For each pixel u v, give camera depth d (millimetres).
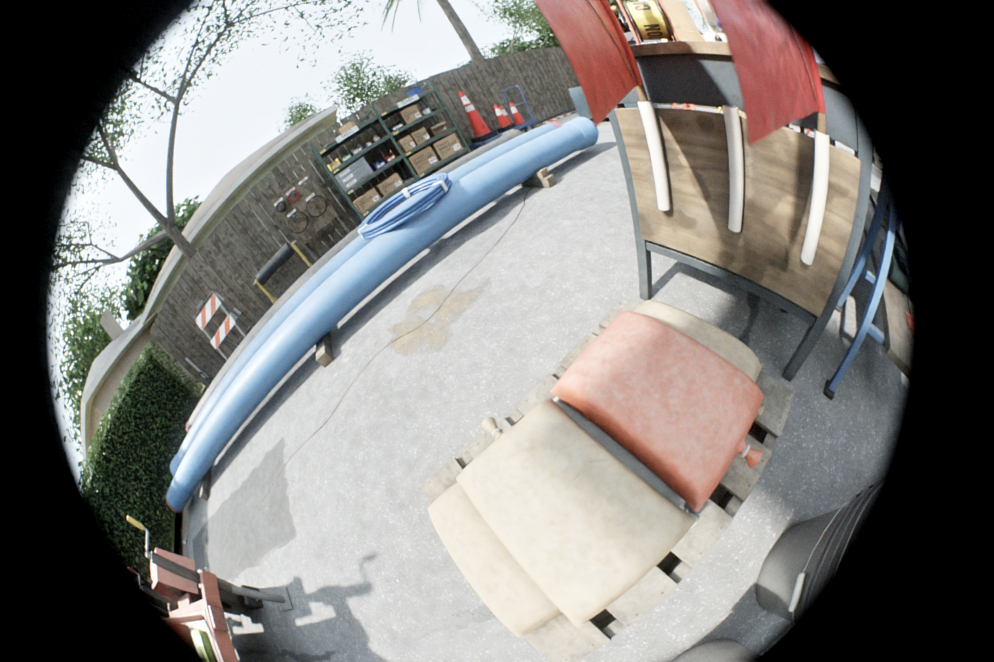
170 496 1066
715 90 236
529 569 316
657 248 716
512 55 3657
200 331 2982
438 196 1666
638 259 817
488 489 440
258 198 2890
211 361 3260
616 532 297
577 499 362
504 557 403
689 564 278
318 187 3046
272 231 3248
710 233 488
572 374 544
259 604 495
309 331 1571
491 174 1799
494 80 3829
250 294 3397
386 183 3427
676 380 408
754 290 465
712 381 367
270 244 3311
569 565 289
